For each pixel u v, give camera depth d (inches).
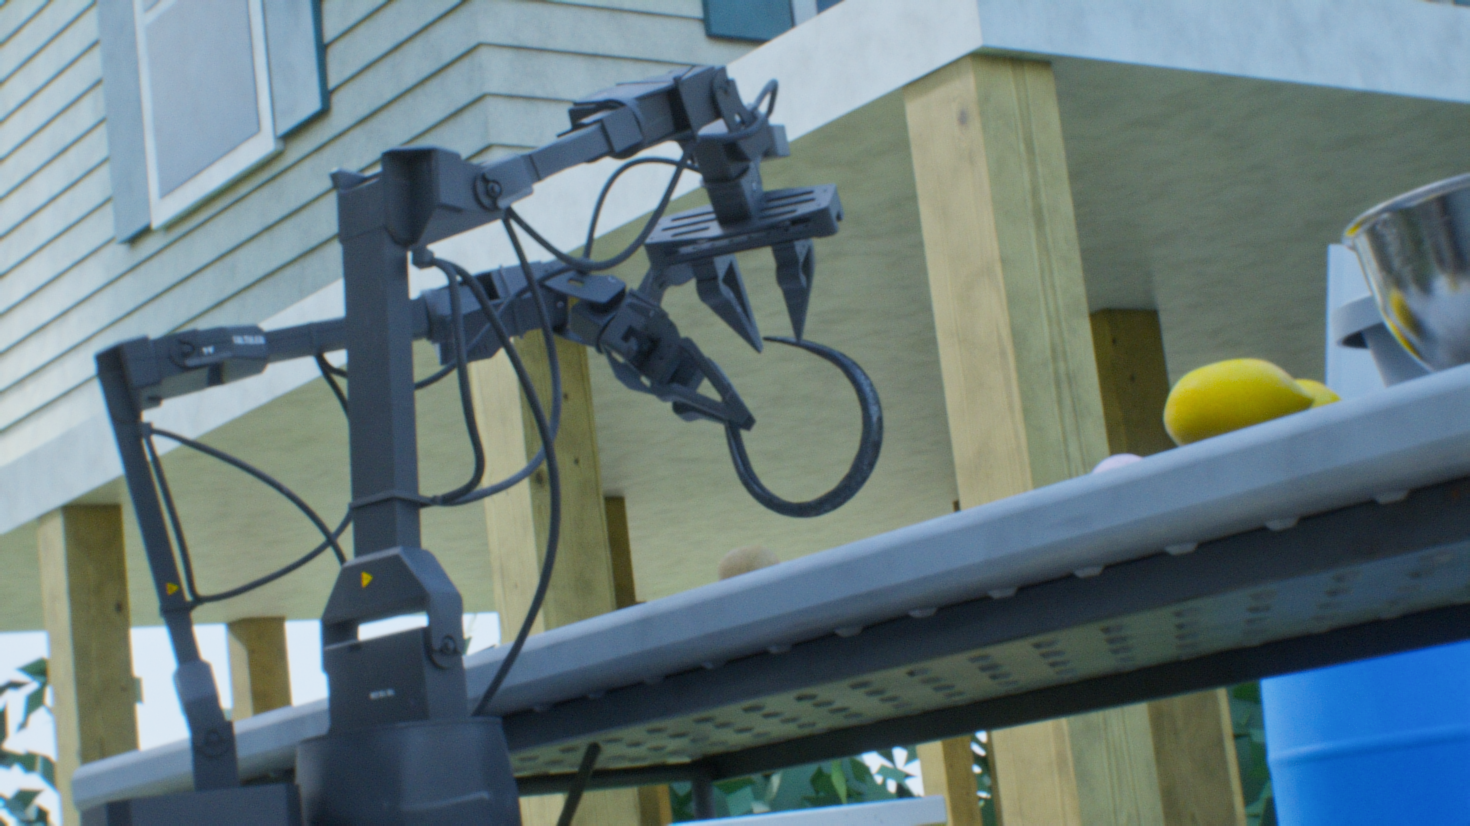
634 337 85.29
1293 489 53.16
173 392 85.62
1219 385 58.65
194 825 59.90
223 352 83.46
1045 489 59.22
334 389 86.67
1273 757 157.85
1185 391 59.13
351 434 66.12
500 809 63.01
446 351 87.45
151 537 83.03
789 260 79.59
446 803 61.85
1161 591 58.82
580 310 86.82
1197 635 82.41
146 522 83.09
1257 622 79.96
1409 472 51.14
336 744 62.16
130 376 82.82
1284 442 53.25
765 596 67.07
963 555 61.02
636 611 71.90
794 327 80.99
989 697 100.70
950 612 64.51
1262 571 56.44
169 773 95.56
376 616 64.99
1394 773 149.58
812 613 65.64
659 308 86.37
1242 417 58.33
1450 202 53.80
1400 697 149.98
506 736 80.96
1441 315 54.67
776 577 66.78
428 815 61.58
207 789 80.90
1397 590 75.58
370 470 65.48
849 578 64.37
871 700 94.41
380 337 65.91
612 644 72.63
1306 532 55.47
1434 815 148.33
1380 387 78.90
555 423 71.14
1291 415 58.52
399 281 66.41
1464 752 148.43
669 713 74.02
